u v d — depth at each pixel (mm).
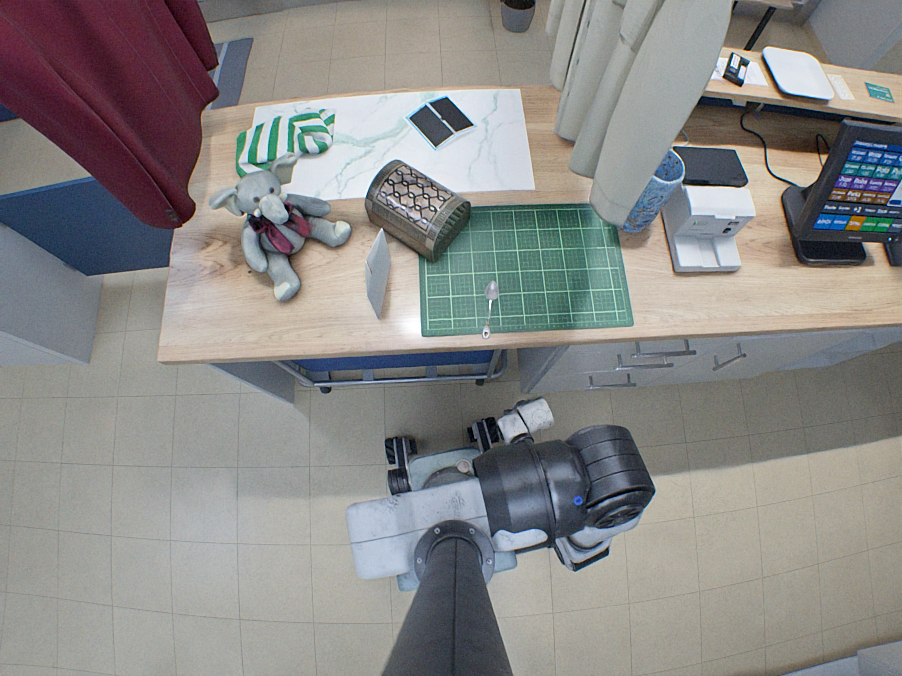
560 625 1632
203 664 1574
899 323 992
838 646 1557
